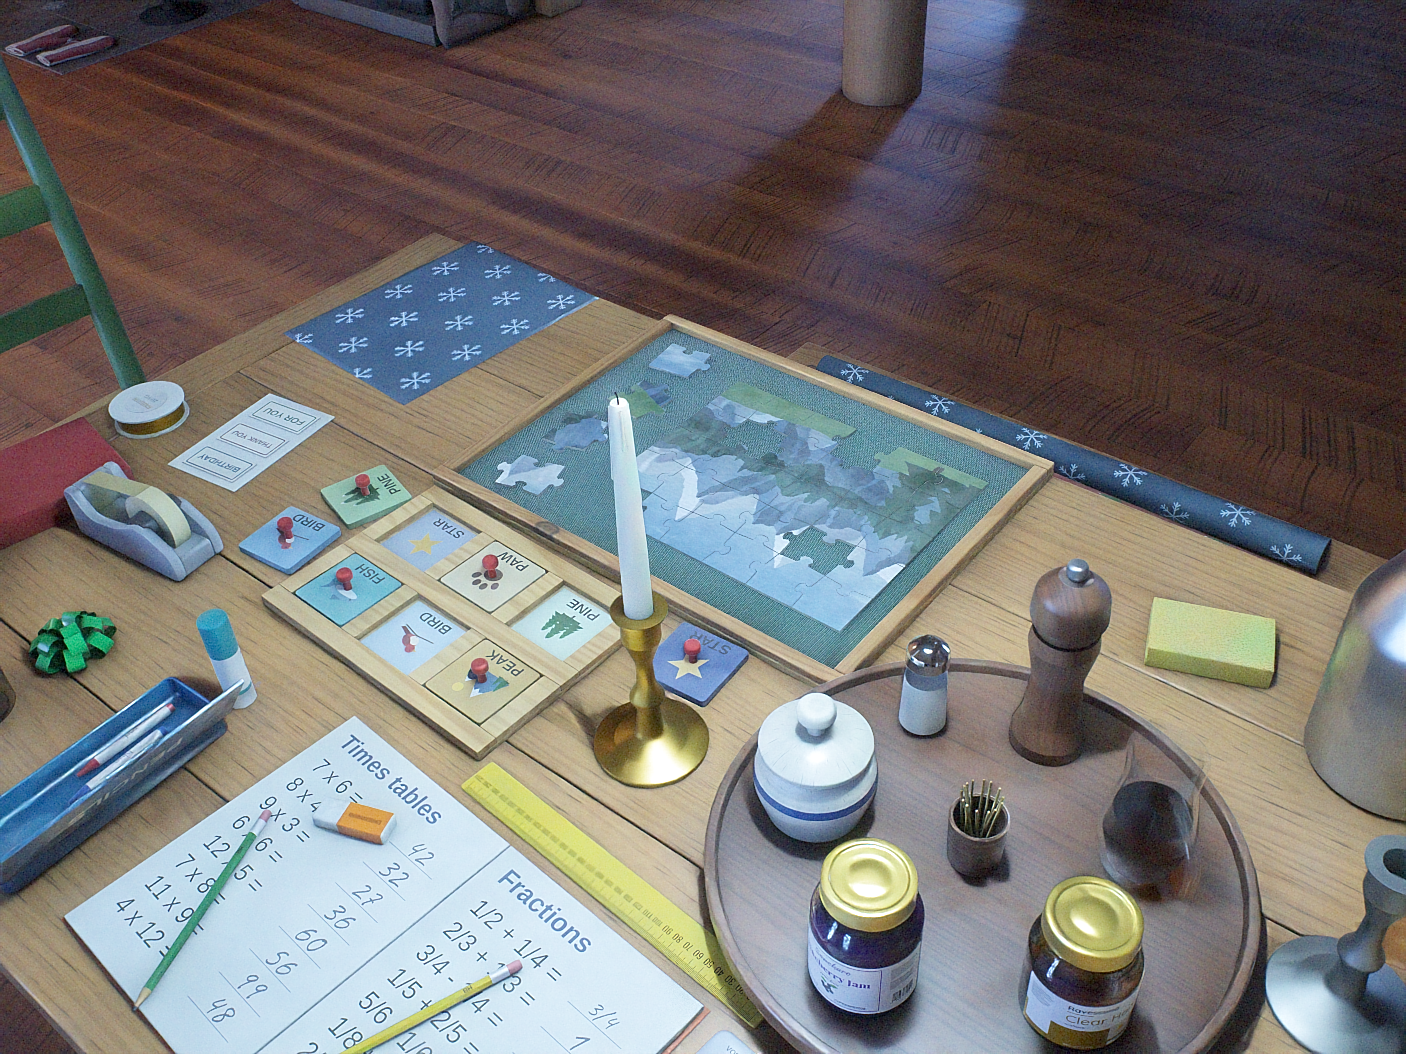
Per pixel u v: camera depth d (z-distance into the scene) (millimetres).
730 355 1517
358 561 1262
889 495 1305
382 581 1238
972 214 3395
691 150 3762
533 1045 884
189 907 979
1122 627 1169
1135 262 3174
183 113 4124
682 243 3342
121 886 996
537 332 1590
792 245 3310
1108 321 2978
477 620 1193
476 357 1551
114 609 1243
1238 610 1179
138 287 3285
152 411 1455
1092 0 4554
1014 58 4184
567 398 1462
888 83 3900
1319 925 936
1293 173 3496
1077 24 4386
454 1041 889
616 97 4078
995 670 1081
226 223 3533
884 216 3407
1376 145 3603
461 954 939
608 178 3645
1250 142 3650
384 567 1254
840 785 915
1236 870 931
